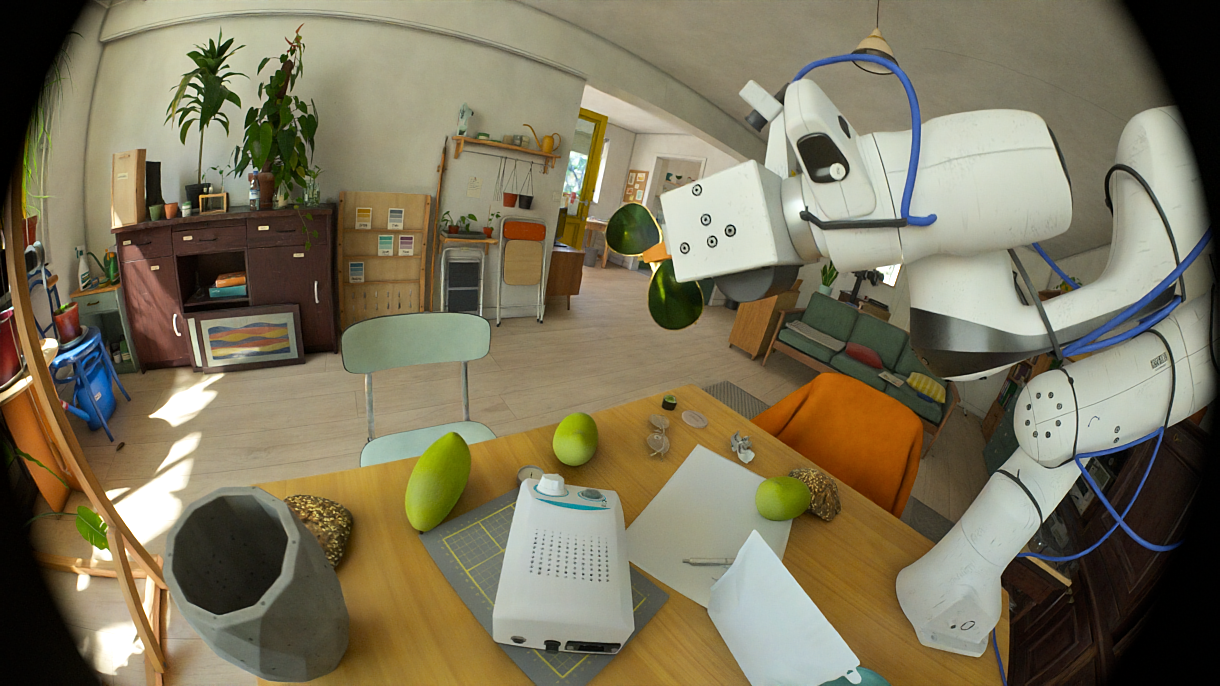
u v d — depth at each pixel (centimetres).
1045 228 8.5
